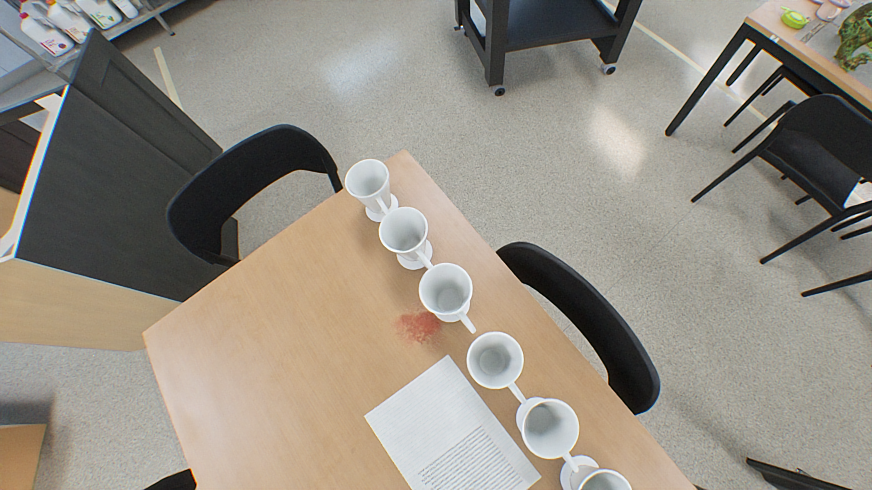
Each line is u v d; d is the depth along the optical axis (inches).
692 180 65.34
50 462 45.61
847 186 44.33
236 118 73.65
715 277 57.43
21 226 24.63
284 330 26.76
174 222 30.06
